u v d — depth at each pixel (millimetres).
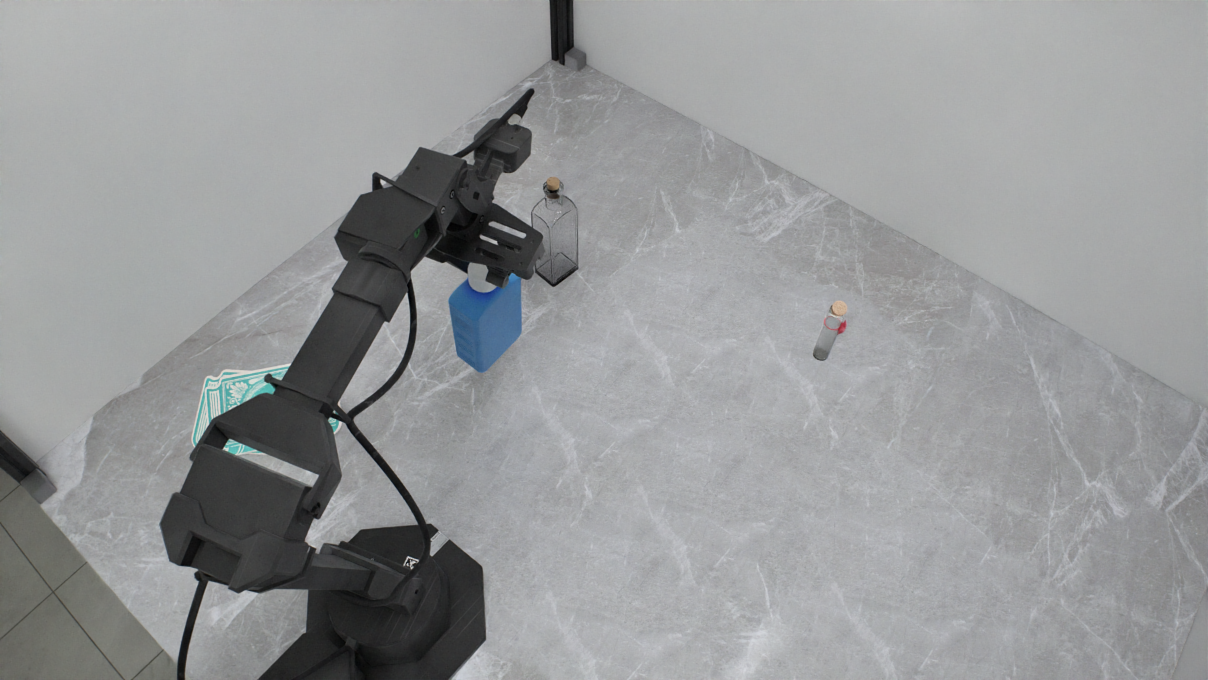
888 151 1242
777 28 1224
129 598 978
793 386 1167
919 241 1316
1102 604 998
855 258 1298
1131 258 1091
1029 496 1079
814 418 1140
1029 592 1007
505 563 1019
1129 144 993
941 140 1170
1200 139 930
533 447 1107
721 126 1430
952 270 1290
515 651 960
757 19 1236
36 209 896
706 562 1025
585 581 1009
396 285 677
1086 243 1122
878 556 1032
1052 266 1183
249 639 957
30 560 1851
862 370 1184
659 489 1078
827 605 997
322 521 1042
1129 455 1115
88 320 1032
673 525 1051
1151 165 991
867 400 1157
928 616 990
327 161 1233
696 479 1087
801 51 1224
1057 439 1127
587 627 978
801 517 1060
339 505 1055
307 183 1224
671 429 1126
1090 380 1182
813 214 1347
